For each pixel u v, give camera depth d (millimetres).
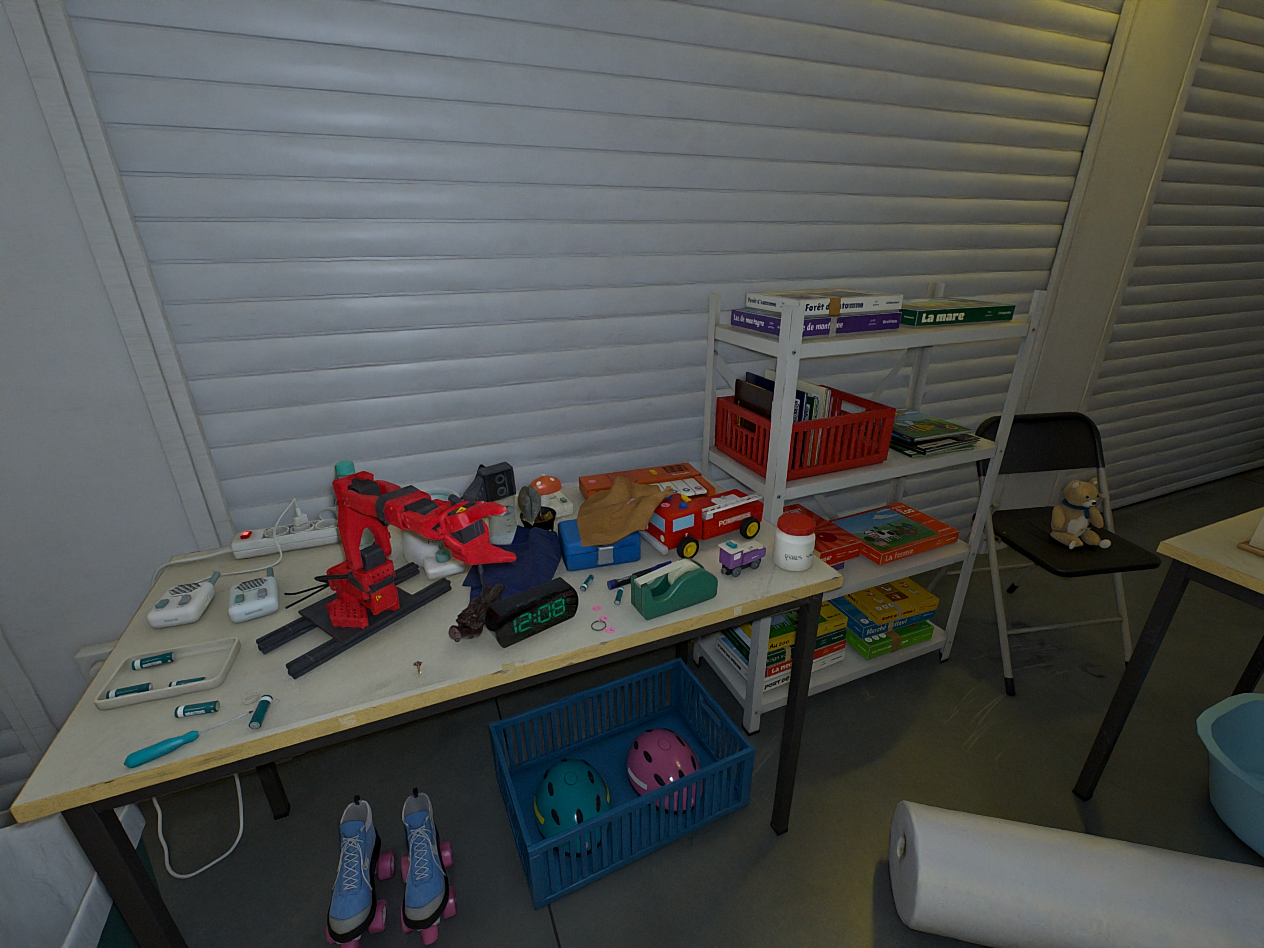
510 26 1184
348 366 1308
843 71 1504
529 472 1567
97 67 980
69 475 1141
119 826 737
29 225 991
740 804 1405
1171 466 3012
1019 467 1875
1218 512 2925
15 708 1257
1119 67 1835
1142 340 2492
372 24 1096
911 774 1509
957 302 1534
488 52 1188
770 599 1006
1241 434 3203
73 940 851
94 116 975
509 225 1322
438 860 1198
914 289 1874
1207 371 2806
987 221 1899
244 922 1189
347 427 1348
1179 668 1873
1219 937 990
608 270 1450
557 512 1280
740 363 1712
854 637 1805
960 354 2074
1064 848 1103
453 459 1470
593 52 1260
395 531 1232
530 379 1482
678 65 1340
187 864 1300
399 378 1348
